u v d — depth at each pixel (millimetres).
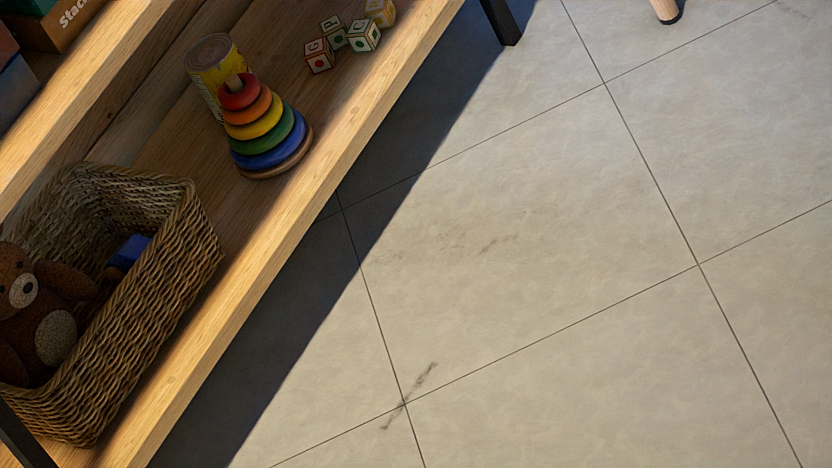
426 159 2914
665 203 2667
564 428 2474
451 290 2714
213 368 2791
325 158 2738
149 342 2579
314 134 2783
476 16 3095
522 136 2867
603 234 2673
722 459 2348
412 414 2589
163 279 2573
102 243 2791
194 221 2669
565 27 2994
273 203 2717
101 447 2526
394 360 2666
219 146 2848
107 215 2775
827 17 2788
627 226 2666
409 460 2537
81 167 2721
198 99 2944
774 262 2522
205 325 2605
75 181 2745
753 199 2610
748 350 2443
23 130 2341
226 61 2809
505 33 2995
